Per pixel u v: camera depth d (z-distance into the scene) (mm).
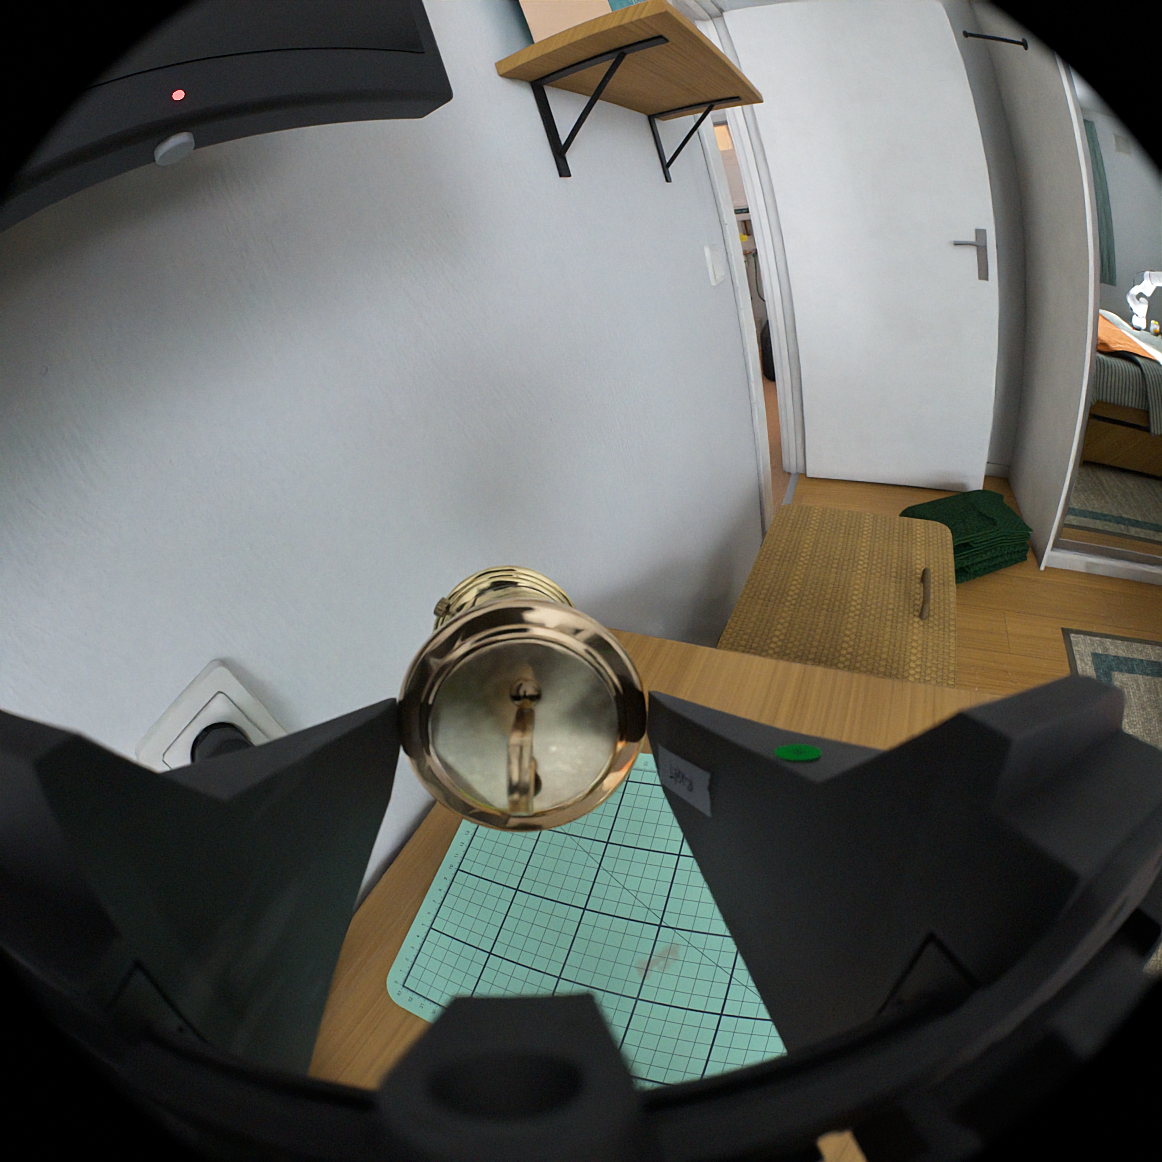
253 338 212
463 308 344
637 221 553
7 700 109
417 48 98
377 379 293
